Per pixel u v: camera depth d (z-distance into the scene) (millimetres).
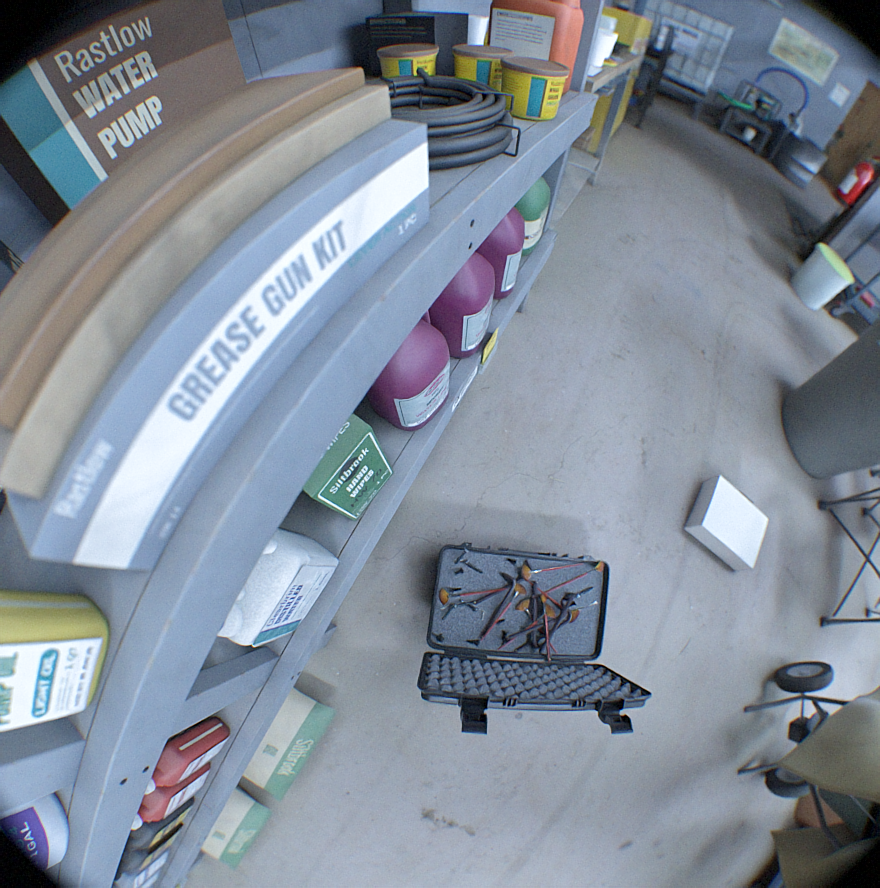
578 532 1092
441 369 614
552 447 1188
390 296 298
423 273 332
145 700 184
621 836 699
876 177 815
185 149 142
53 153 134
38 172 134
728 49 1916
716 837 629
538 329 1355
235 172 151
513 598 895
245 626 422
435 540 1084
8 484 93
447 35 437
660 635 968
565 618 885
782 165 2388
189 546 217
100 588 200
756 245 1720
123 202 124
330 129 187
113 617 193
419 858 698
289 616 527
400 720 891
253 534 271
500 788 806
